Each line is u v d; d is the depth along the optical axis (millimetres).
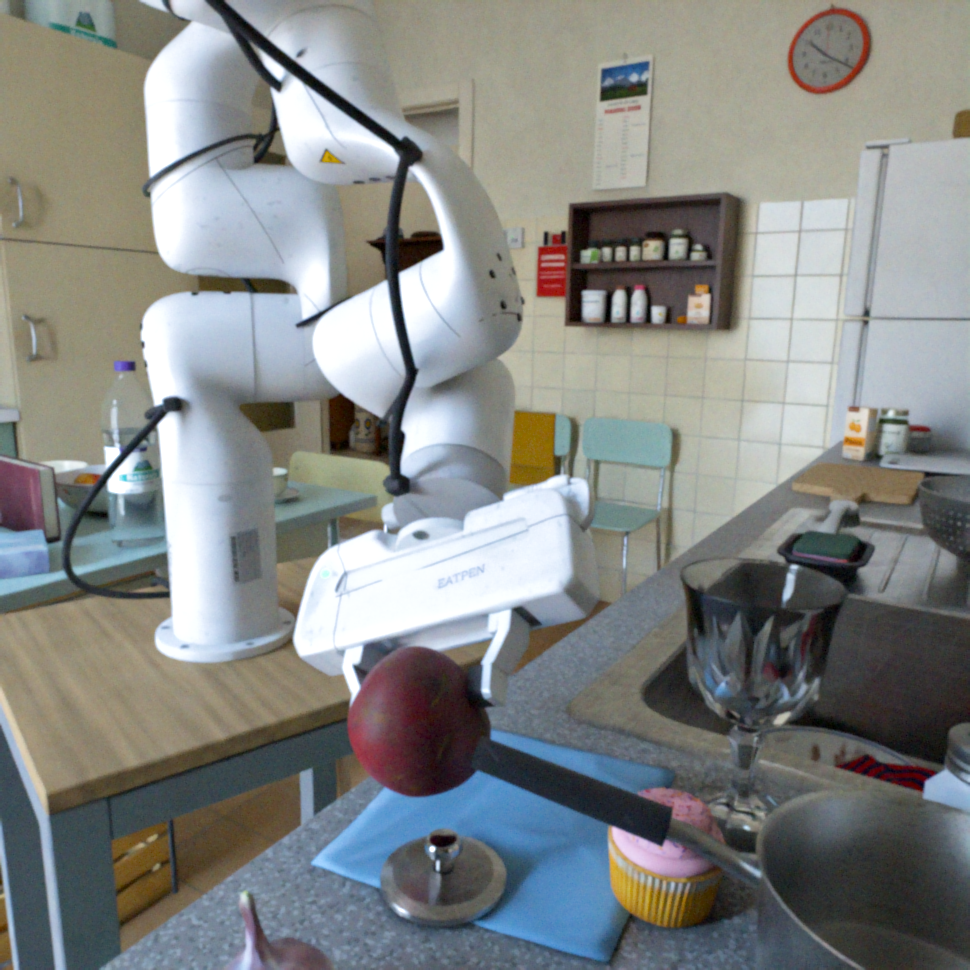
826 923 398
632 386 3195
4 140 2401
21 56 2412
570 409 3361
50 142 2515
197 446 665
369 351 504
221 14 385
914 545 1124
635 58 2964
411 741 391
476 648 728
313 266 674
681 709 751
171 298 662
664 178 2995
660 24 2911
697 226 2926
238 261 667
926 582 955
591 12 3039
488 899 406
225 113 642
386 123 499
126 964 372
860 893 396
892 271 2005
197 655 688
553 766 367
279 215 654
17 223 2443
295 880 430
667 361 3101
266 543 716
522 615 442
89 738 563
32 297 2527
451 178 481
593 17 3038
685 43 2875
